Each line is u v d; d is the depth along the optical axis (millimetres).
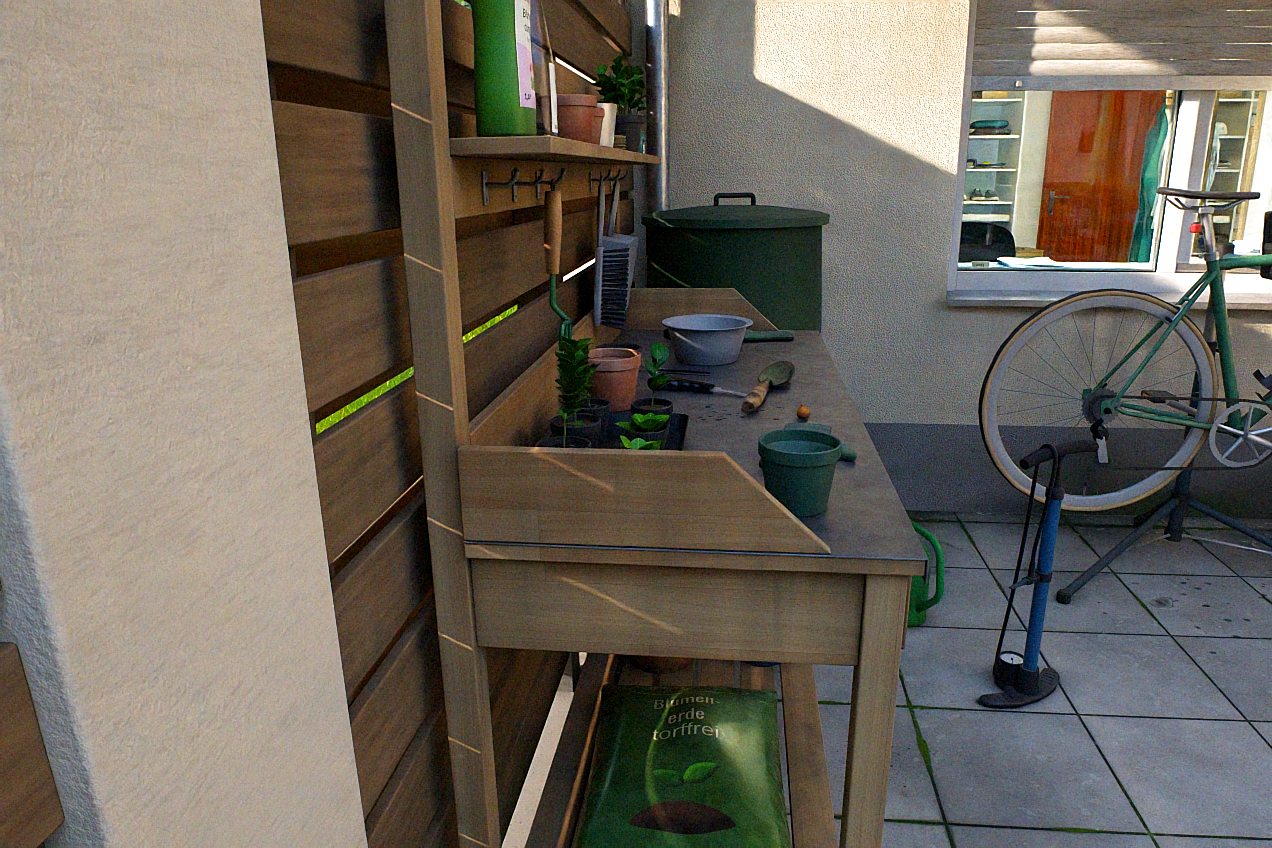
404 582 996
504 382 1410
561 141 934
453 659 1031
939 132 2875
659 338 2142
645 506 931
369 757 905
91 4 455
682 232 2486
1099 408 2378
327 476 801
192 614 561
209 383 575
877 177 2942
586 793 1417
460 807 1097
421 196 873
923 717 2028
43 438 433
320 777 743
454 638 1022
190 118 545
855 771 1008
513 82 918
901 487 3254
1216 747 1885
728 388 1638
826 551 921
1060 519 3162
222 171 582
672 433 1350
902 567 916
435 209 875
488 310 1310
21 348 418
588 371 1171
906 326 3077
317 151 765
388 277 931
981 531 3071
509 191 1135
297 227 734
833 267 3049
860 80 2859
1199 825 1658
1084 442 1944
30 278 422
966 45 2786
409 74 839
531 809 1769
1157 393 2543
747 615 977
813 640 976
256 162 624
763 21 2842
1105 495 2497
